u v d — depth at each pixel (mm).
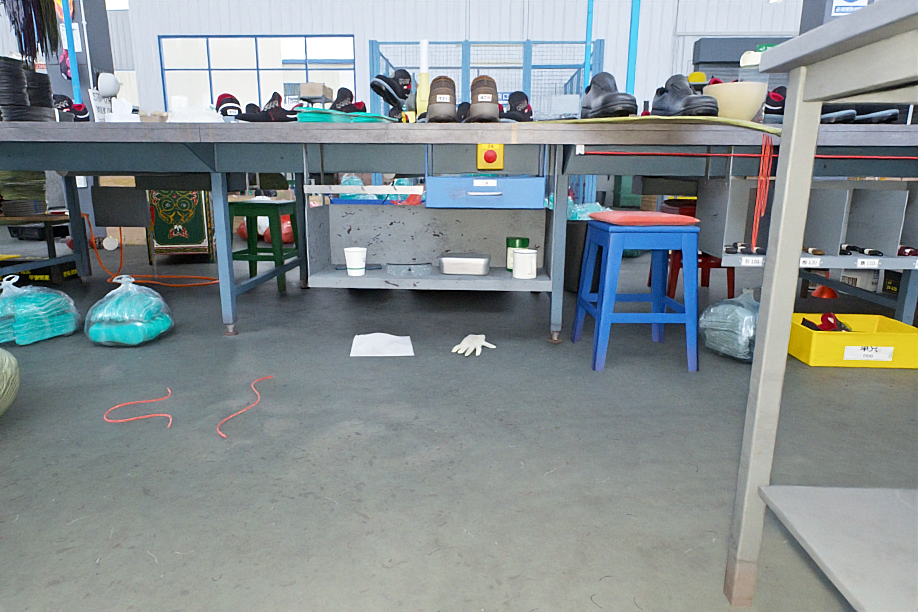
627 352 1991
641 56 10793
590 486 1132
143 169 2089
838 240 1762
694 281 1763
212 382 1676
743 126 1452
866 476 1178
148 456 1238
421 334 2193
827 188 1974
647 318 1779
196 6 11035
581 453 1266
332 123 1746
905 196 1721
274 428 1378
